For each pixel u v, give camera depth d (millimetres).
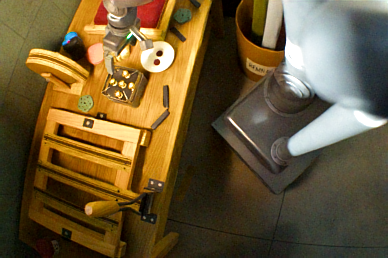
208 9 1004
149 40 613
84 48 1028
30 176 932
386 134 1523
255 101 864
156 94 937
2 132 803
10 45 769
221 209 1573
